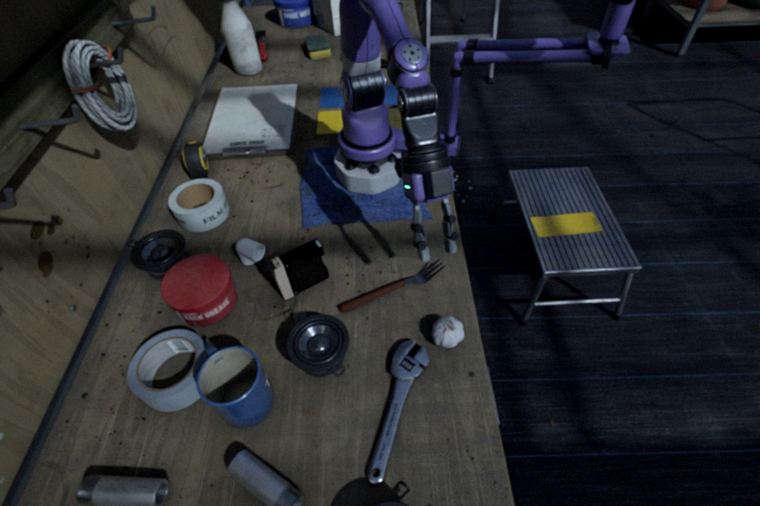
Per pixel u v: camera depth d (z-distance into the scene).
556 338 1.640
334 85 1.224
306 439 0.602
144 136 0.902
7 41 0.579
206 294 0.686
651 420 1.438
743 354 1.583
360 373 0.663
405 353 0.667
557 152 2.372
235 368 0.629
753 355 1.580
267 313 0.736
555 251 1.533
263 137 1.059
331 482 0.566
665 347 1.607
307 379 0.658
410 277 0.769
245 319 0.730
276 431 0.609
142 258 0.761
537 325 1.678
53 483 0.572
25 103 0.575
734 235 1.957
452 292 0.757
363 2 0.593
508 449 1.387
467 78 2.913
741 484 1.310
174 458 0.589
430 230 0.854
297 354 0.632
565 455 1.372
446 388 0.645
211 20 1.301
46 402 0.615
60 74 0.641
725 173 2.235
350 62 0.744
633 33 3.299
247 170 0.986
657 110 2.620
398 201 0.908
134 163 0.861
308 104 1.161
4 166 0.539
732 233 1.965
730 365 1.556
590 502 1.287
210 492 0.561
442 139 0.897
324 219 0.877
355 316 0.729
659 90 2.768
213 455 0.590
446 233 0.636
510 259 1.894
